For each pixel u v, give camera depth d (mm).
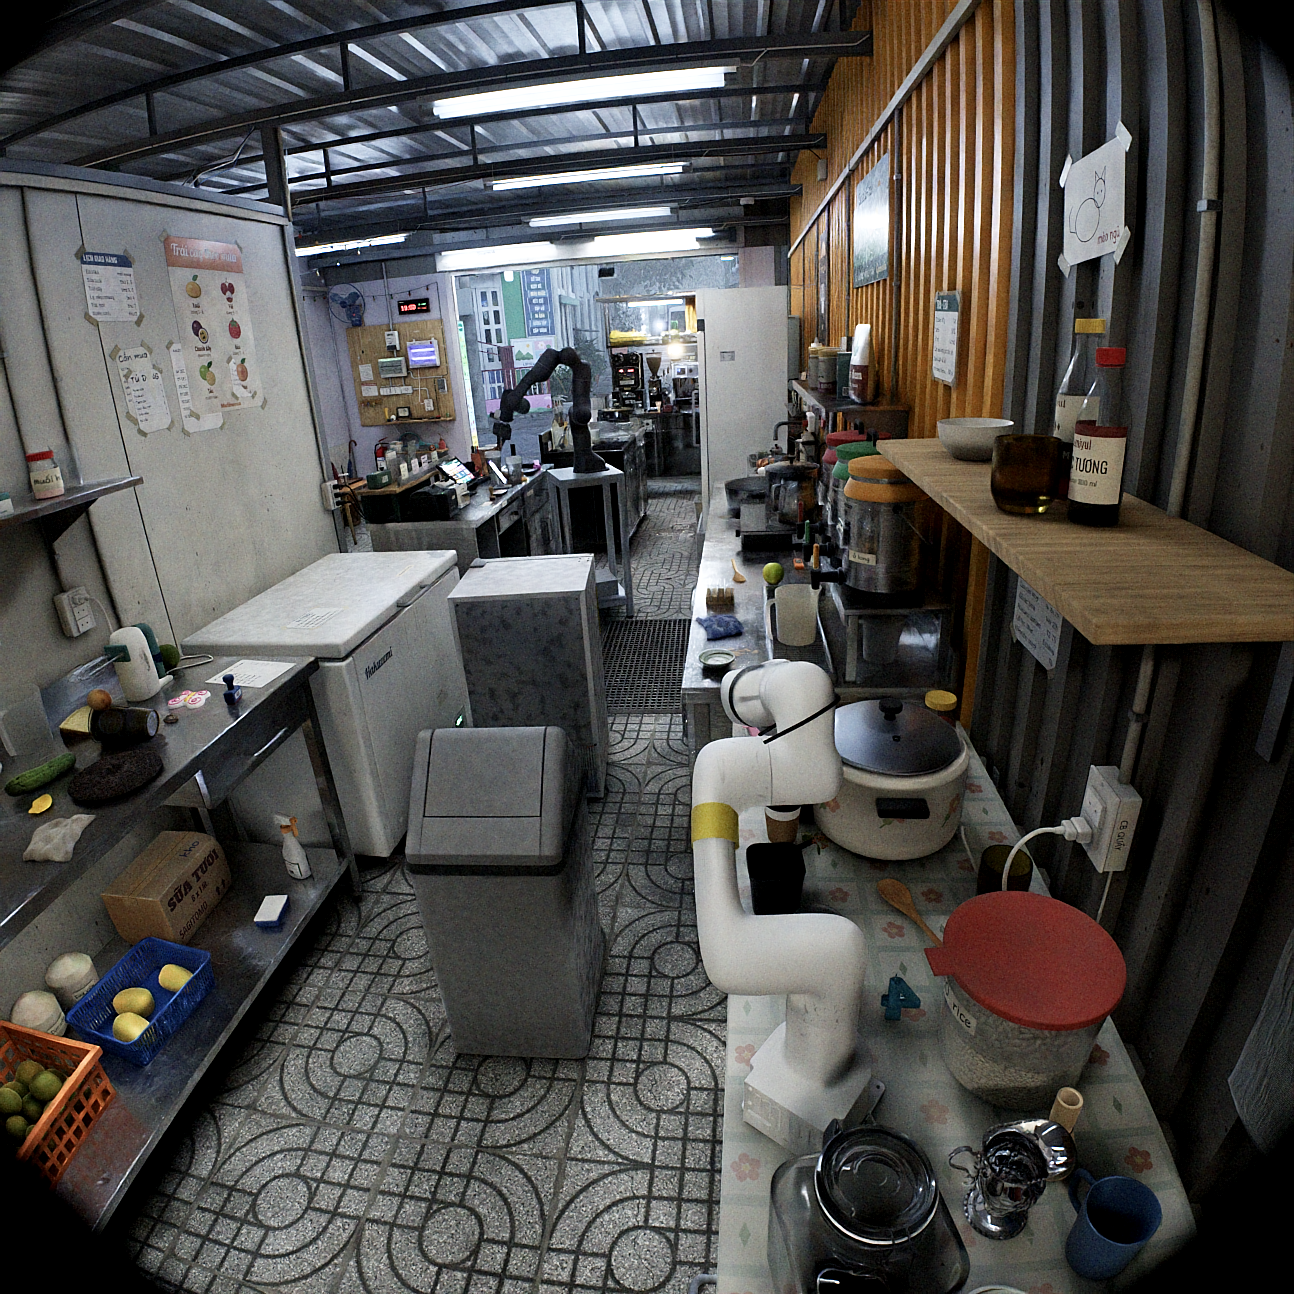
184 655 2249
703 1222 1362
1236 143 643
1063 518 814
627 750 3107
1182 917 814
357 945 2139
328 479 3249
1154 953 850
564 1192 1436
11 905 1095
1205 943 730
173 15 2177
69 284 1845
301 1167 1481
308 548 3091
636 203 5460
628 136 4627
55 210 1767
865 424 2245
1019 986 766
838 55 2449
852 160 2881
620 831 2601
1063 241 1117
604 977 1995
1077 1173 646
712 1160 1488
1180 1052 754
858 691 1717
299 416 3021
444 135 4389
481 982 1663
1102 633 537
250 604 2541
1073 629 1104
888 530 1609
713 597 2282
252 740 1777
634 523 6316
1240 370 703
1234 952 690
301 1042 1808
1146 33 785
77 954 1699
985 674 1540
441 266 7346
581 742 2692
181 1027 1629
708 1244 1319
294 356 2975
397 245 7515
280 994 1960
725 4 2707
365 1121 1597
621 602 4499
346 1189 1437
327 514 3241
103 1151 1294
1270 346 624
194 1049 1570
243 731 1732
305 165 4733
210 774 1618
